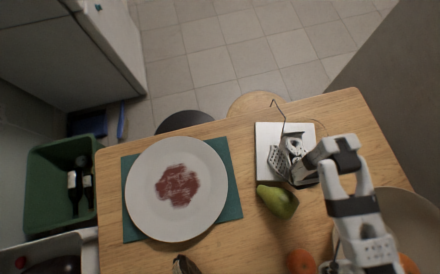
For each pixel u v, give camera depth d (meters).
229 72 1.500
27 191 0.982
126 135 1.353
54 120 1.313
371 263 0.232
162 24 1.670
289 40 1.579
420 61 0.619
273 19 1.653
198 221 0.472
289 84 1.453
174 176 0.513
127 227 0.486
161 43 1.606
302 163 0.337
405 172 0.741
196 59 1.546
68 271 0.486
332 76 1.464
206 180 0.507
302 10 1.675
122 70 1.150
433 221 0.419
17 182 0.988
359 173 0.269
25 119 1.115
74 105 1.332
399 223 0.456
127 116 1.407
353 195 0.280
